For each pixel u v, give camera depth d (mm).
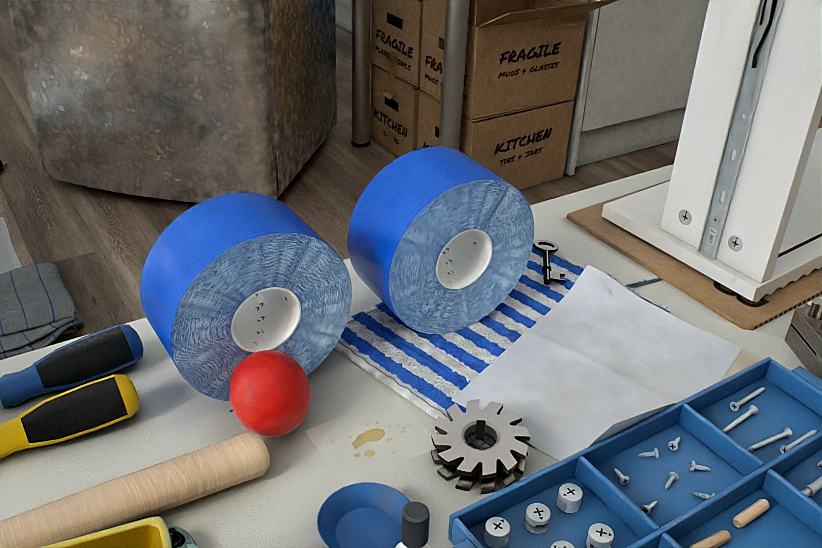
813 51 606
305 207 2397
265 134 2209
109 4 2045
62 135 2312
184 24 2040
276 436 563
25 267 1956
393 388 608
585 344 656
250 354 569
